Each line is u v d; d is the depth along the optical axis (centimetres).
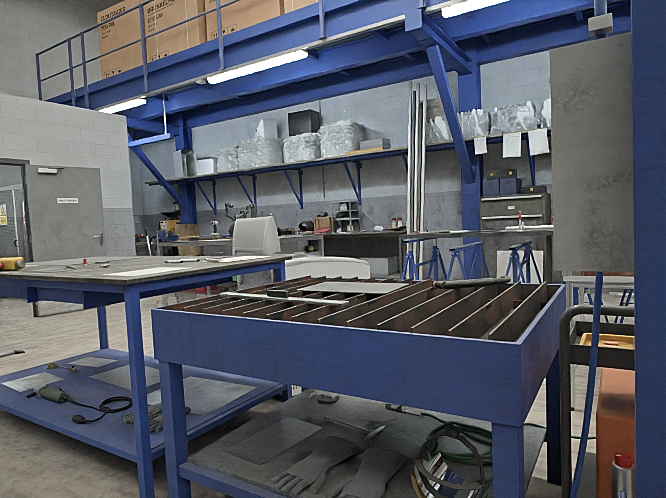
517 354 100.6
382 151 669.8
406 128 713.5
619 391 128.7
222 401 230.5
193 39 661.2
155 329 167.4
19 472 208.5
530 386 110.4
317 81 782.1
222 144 923.2
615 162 87.8
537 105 612.8
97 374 283.8
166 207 1028.7
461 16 549.2
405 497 141.4
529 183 625.4
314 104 799.9
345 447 167.3
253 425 197.9
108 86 769.7
